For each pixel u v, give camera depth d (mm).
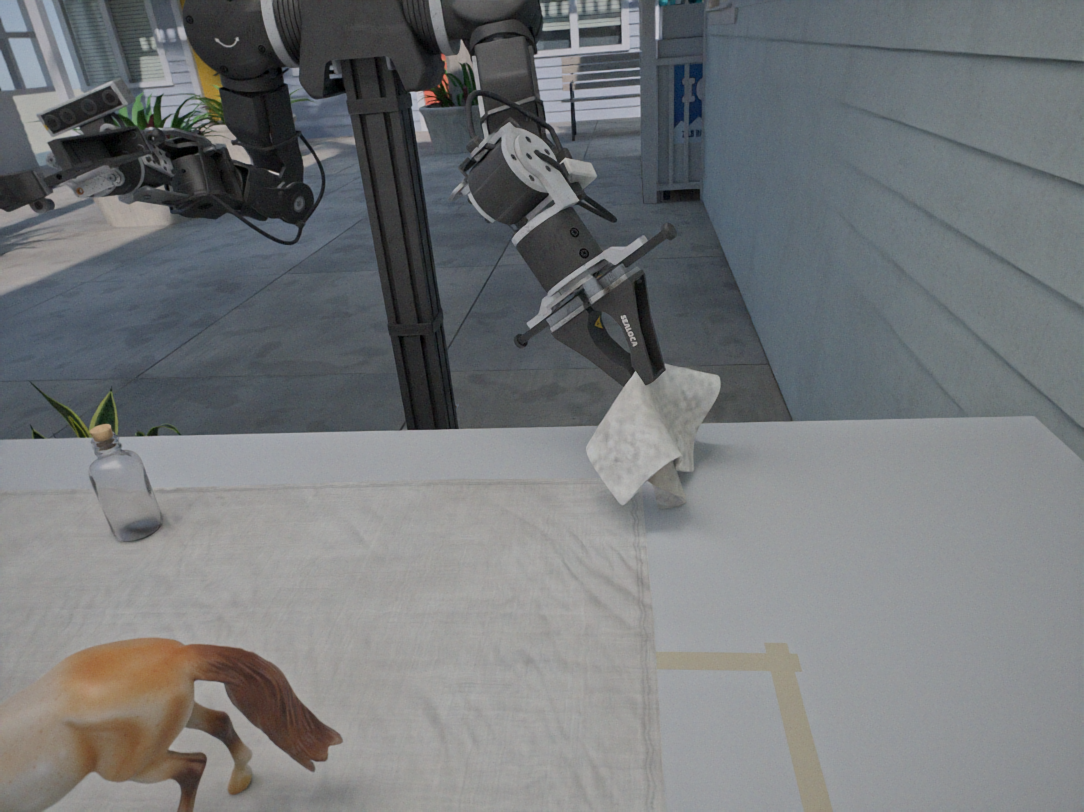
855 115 1546
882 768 383
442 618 505
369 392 2667
